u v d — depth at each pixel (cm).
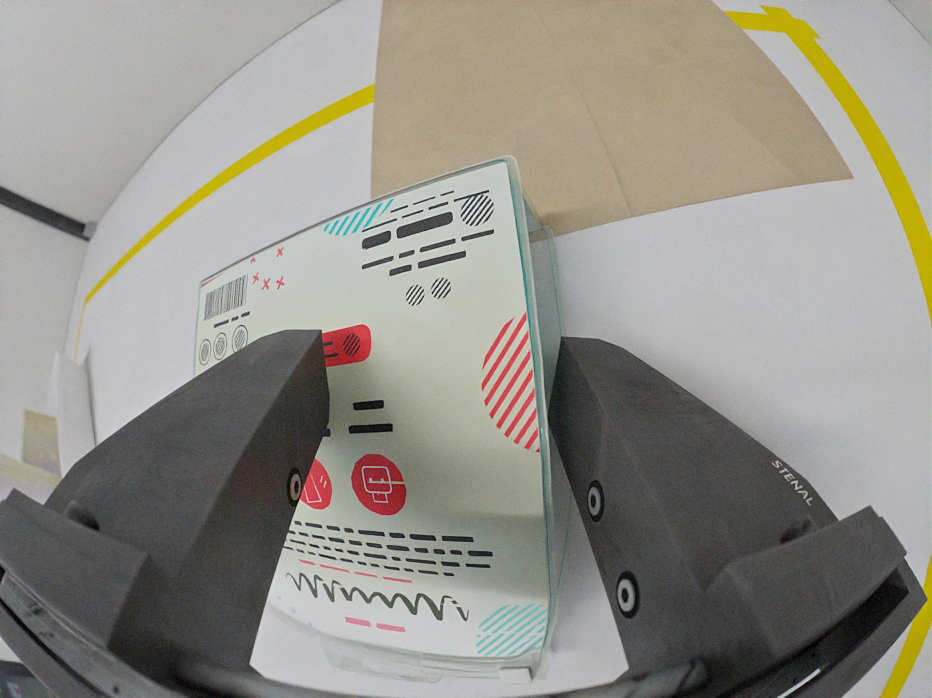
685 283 11.3
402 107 18.2
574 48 14.8
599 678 9.4
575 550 11.0
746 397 9.9
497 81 16.1
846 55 8.5
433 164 16.3
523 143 14.7
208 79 33.6
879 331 7.9
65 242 51.0
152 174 38.4
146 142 40.4
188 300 23.3
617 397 7.2
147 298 27.6
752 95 11.0
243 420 5.8
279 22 28.6
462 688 11.0
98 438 30.0
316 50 25.2
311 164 20.2
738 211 10.9
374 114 18.9
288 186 20.6
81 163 37.7
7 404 35.4
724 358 10.4
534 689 10.1
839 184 9.1
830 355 8.8
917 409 6.6
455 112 16.6
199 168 28.8
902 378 7.2
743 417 9.8
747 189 10.8
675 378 10.9
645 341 11.5
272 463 6.2
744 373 10.0
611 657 9.5
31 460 22.7
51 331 48.5
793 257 9.8
